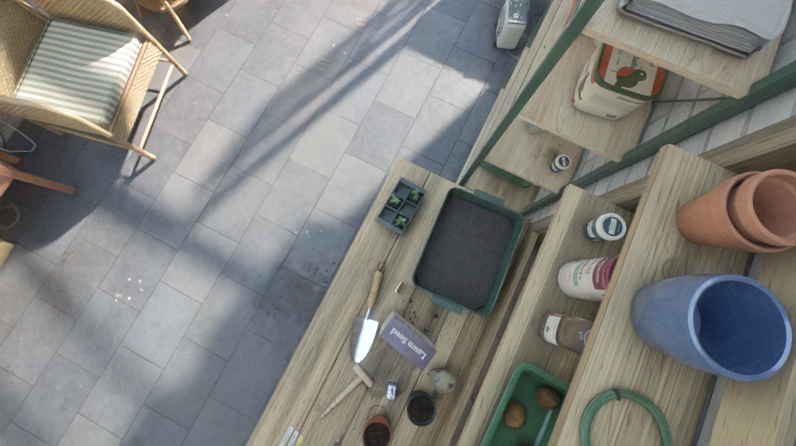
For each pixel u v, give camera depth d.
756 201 0.412
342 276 1.164
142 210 2.084
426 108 2.211
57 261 2.026
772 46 0.588
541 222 1.101
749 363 0.364
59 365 1.918
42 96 1.769
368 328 1.128
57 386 1.898
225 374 1.910
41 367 1.916
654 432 0.421
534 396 0.647
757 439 0.341
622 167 0.904
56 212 2.081
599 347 0.439
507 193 1.590
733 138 0.595
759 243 0.397
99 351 1.932
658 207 0.473
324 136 2.174
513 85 1.298
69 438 1.849
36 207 2.087
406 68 2.264
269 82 2.244
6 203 2.091
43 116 1.702
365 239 1.188
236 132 2.179
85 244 2.045
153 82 2.244
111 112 1.798
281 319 1.965
